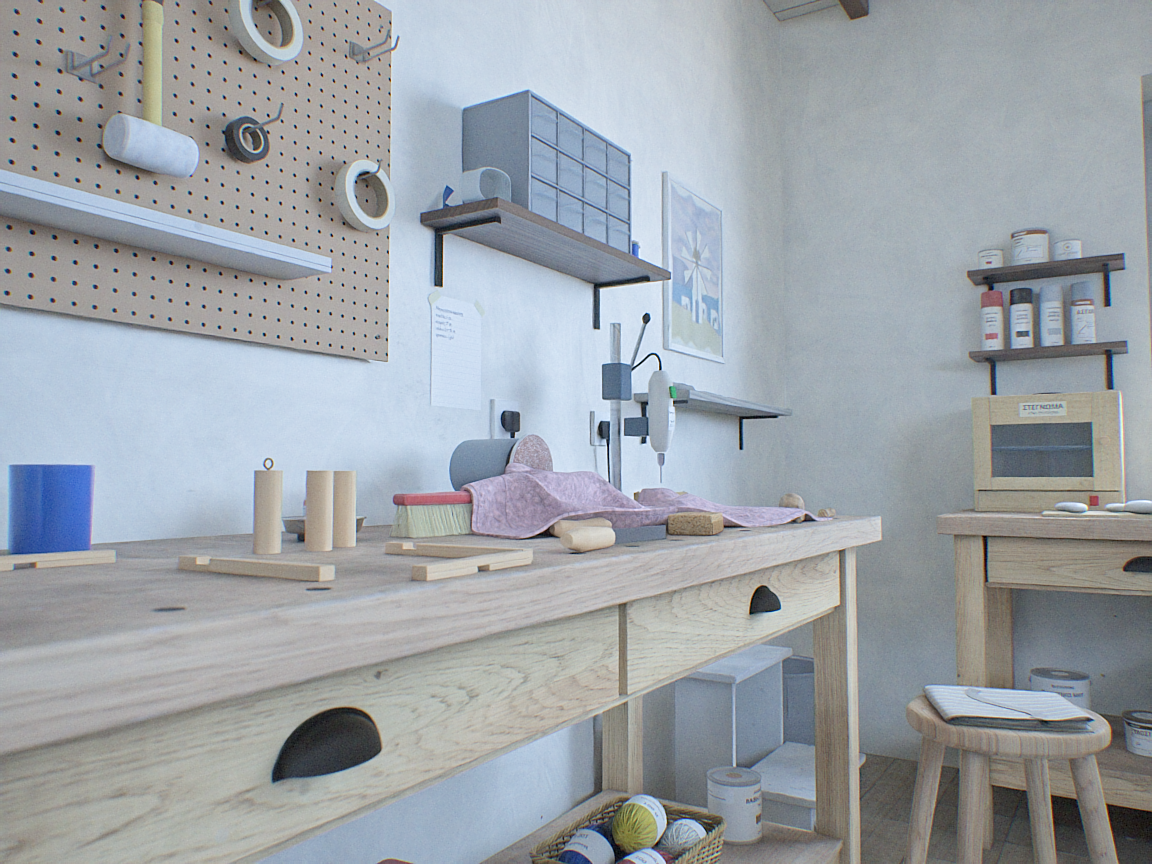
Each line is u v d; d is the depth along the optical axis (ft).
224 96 4.177
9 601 1.948
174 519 3.984
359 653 2.025
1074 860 7.348
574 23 7.002
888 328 10.288
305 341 4.543
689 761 7.084
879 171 10.422
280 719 2.059
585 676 3.181
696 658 3.968
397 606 2.132
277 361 4.488
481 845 5.737
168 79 3.935
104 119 3.683
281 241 4.433
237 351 4.290
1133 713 7.729
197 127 4.051
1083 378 9.216
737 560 3.922
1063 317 9.338
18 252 3.384
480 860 5.724
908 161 10.251
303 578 2.345
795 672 8.901
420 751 2.451
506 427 5.979
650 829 5.009
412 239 5.355
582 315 6.975
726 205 9.518
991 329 9.390
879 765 9.783
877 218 10.410
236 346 4.286
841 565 5.894
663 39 8.341
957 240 9.930
